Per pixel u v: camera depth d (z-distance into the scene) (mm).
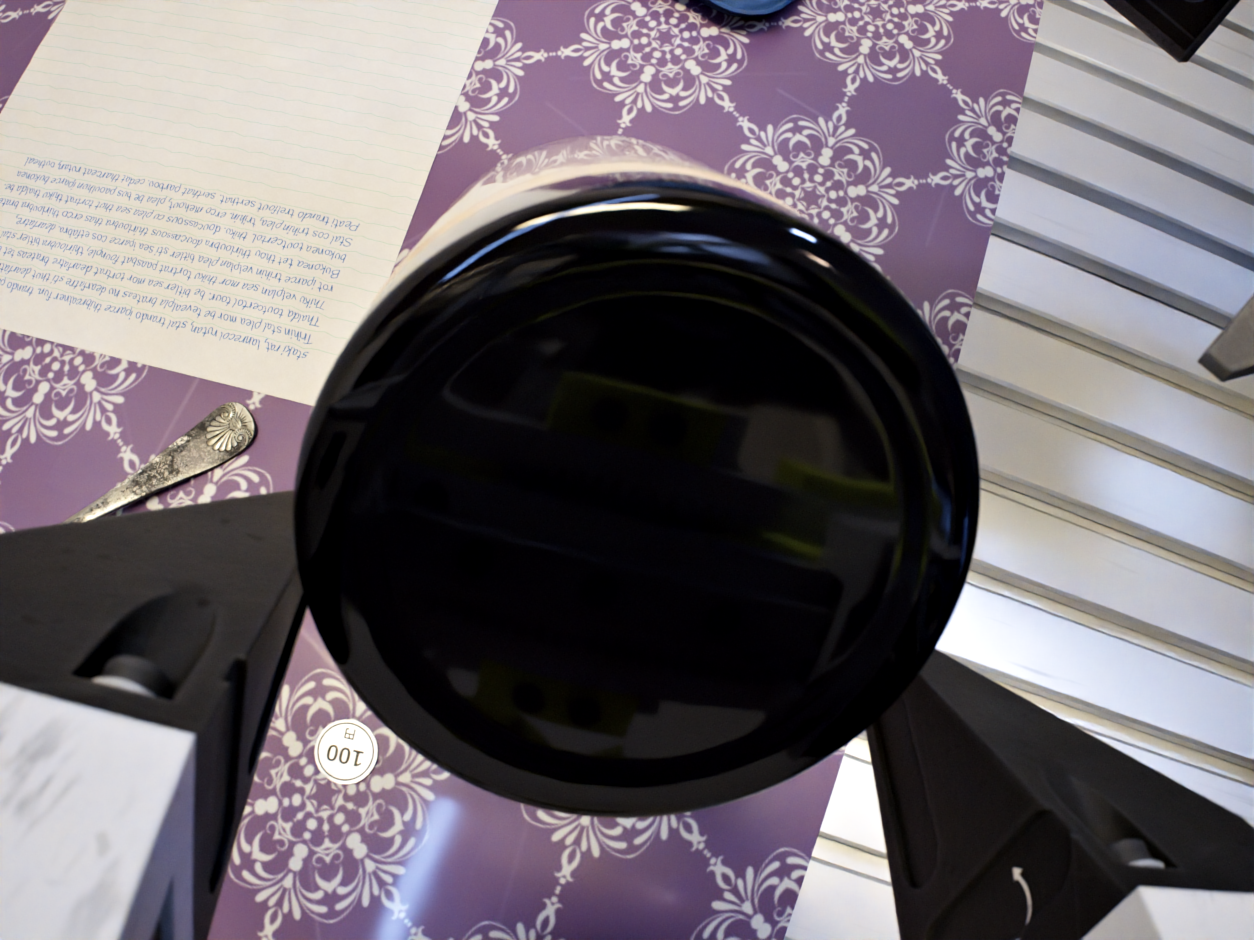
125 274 378
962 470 96
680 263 86
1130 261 414
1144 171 431
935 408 93
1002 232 422
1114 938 75
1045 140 431
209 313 375
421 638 98
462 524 94
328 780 325
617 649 101
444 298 85
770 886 323
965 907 98
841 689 105
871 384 92
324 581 94
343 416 88
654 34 431
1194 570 372
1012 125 429
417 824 322
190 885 68
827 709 106
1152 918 72
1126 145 443
